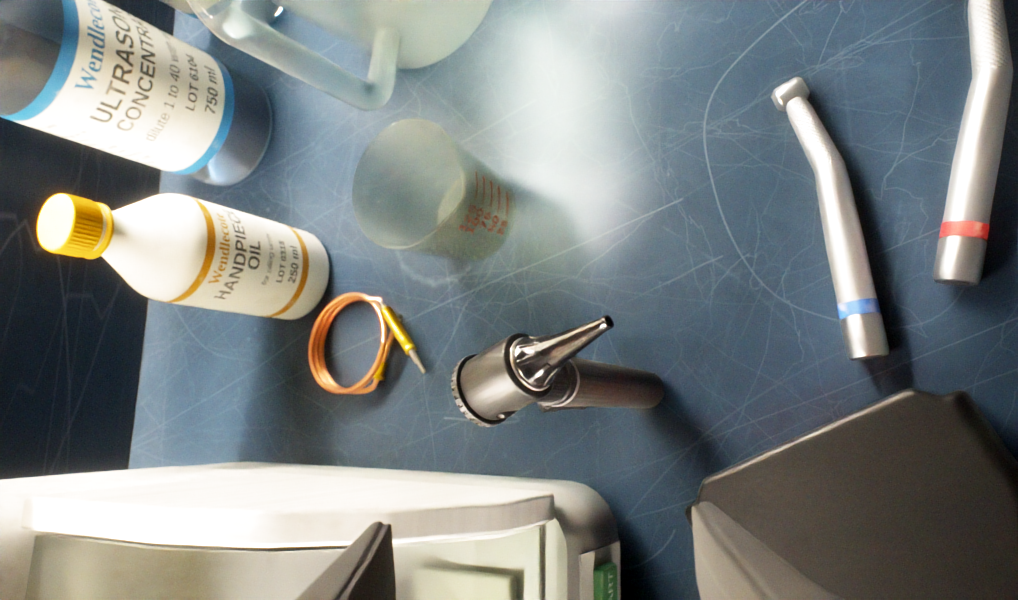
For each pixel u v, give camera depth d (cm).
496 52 43.9
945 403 26.6
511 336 24.4
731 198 36.0
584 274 39.2
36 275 49.9
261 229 43.8
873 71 33.7
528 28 43.0
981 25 30.9
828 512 27.9
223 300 42.6
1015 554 25.2
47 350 50.3
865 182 33.2
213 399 51.7
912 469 26.8
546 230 40.7
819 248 33.8
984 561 25.6
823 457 28.2
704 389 35.4
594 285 38.9
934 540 26.3
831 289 33.3
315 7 51.7
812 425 33.0
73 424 51.7
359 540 10.5
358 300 46.3
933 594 26.1
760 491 29.1
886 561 26.8
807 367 33.4
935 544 26.2
